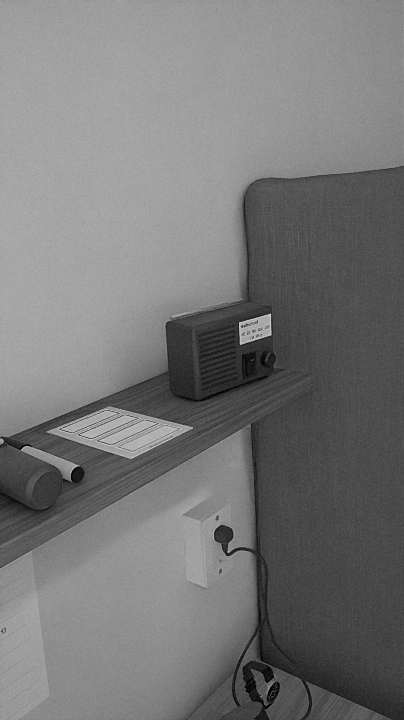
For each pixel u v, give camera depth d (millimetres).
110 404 891
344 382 1074
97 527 944
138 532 1014
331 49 1290
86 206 859
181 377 880
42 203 805
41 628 883
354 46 1360
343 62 1332
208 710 1142
